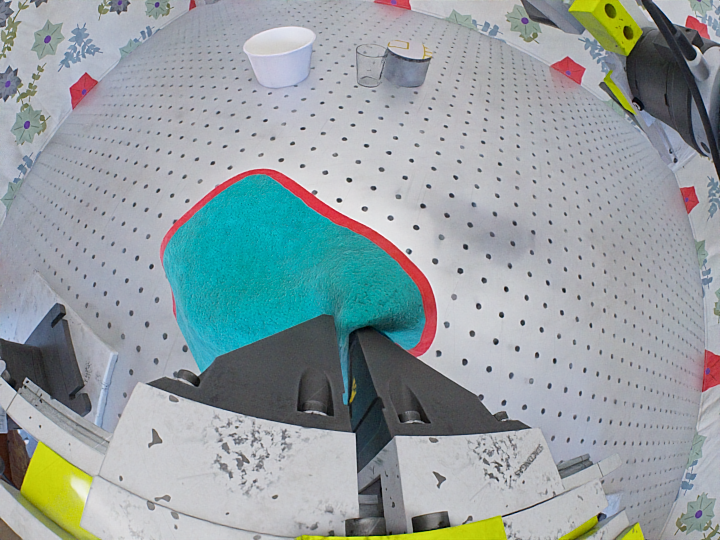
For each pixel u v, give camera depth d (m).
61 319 0.169
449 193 0.269
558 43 0.364
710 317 0.247
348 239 0.128
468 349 0.222
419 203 0.261
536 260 0.255
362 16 0.403
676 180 0.391
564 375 0.219
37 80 0.162
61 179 0.242
